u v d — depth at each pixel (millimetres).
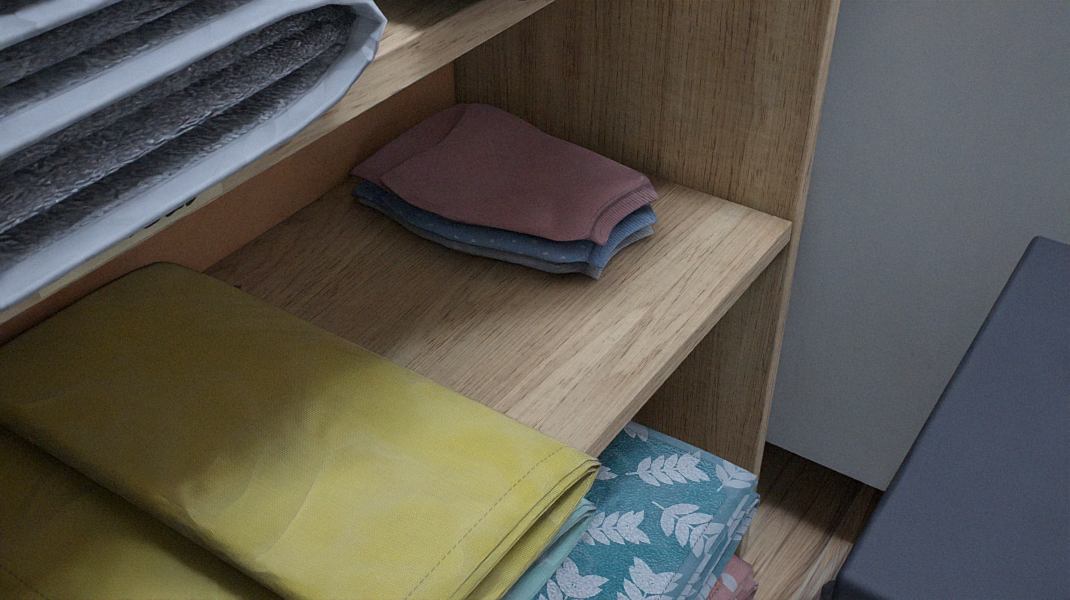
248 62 366
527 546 594
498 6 472
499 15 474
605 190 883
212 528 563
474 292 857
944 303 988
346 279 869
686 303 847
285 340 683
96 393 640
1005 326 745
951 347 1006
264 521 566
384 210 937
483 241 862
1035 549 594
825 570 1180
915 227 967
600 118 998
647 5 914
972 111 889
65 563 570
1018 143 881
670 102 948
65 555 574
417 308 840
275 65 368
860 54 918
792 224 940
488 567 549
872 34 904
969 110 890
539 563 637
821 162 987
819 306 1064
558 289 860
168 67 309
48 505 601
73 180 311
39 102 289
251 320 699
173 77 334
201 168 345
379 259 891
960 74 880
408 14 448
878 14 893
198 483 586
